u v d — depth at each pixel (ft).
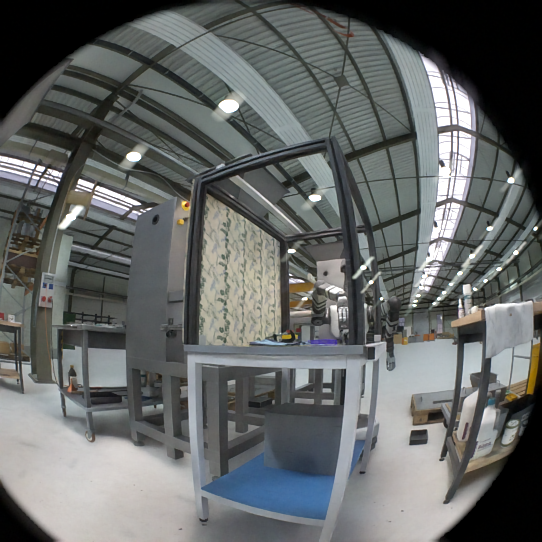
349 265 2.237
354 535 2.015
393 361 5.076
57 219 11.263
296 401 11.708
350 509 2.781
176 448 4.769
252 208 6.552
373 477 3.711
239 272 4.327
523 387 3.549
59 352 6.484
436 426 5.380
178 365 4.930
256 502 2.452
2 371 6.869
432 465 3.304
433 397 7.041
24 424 4.358
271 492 2.704
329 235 5.127
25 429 4.091
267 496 2.599
